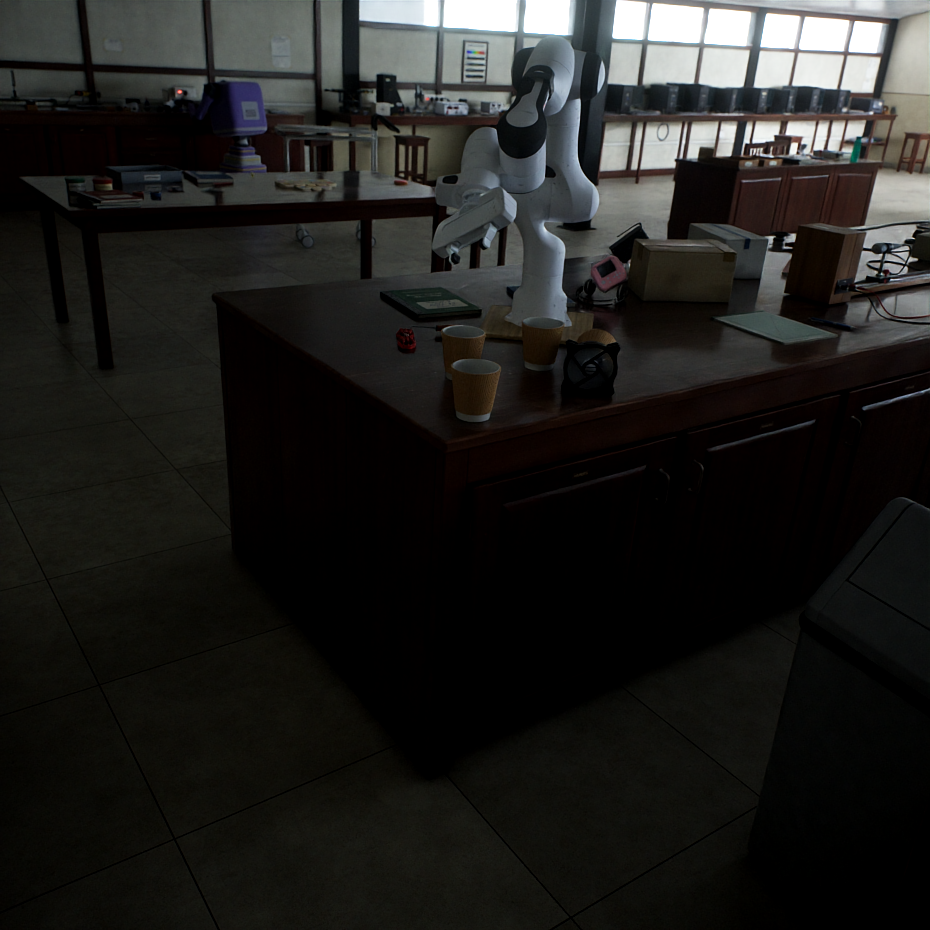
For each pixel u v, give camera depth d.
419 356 2.249
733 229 3.329
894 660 1.585
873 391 2.599
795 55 14.121
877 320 2.773
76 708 2.322
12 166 8.112
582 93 2.142
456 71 11.002
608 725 2.360
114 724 2.276
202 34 9.264
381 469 2.037
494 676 2.128
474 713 2.135
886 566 1.674
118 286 6.128
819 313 2.821
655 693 2.490
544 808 2.092
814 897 1.843
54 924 1.766
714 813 2.109
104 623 2.657
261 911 1.813
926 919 1.095
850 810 1.724
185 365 4.757
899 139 15.504
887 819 1.652
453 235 1.865
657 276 2.839
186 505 3.343
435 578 1.925
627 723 2.372
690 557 2.405
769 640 2.750
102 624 2.652
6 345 4.887
